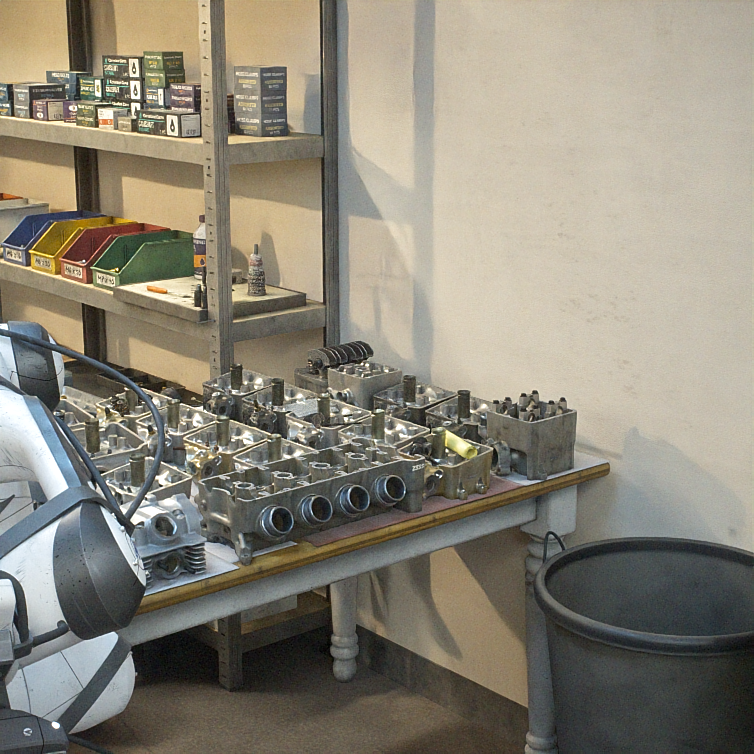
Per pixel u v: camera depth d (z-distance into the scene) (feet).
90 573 3.716
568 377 10.445
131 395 10.674
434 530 9.609
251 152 11.467
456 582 11.737
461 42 10.728
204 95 11.216
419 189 11.330
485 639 11.578
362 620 12.777
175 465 10.061
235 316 11.847
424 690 12.248
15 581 3.389
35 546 3.779
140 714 11.949
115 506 4.102
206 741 11.513
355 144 11.828
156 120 11.991
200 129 11.898
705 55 9.121
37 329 4.932
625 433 10.119
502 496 9.496
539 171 10.342
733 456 9.447
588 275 10.147
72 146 15.327
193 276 13.045
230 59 12.947
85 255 13.682
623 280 9.914
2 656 3.198
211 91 11.136
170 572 8.084
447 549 11.756
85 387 14.414
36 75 15.674
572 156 10.086
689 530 9.822
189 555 8.144
